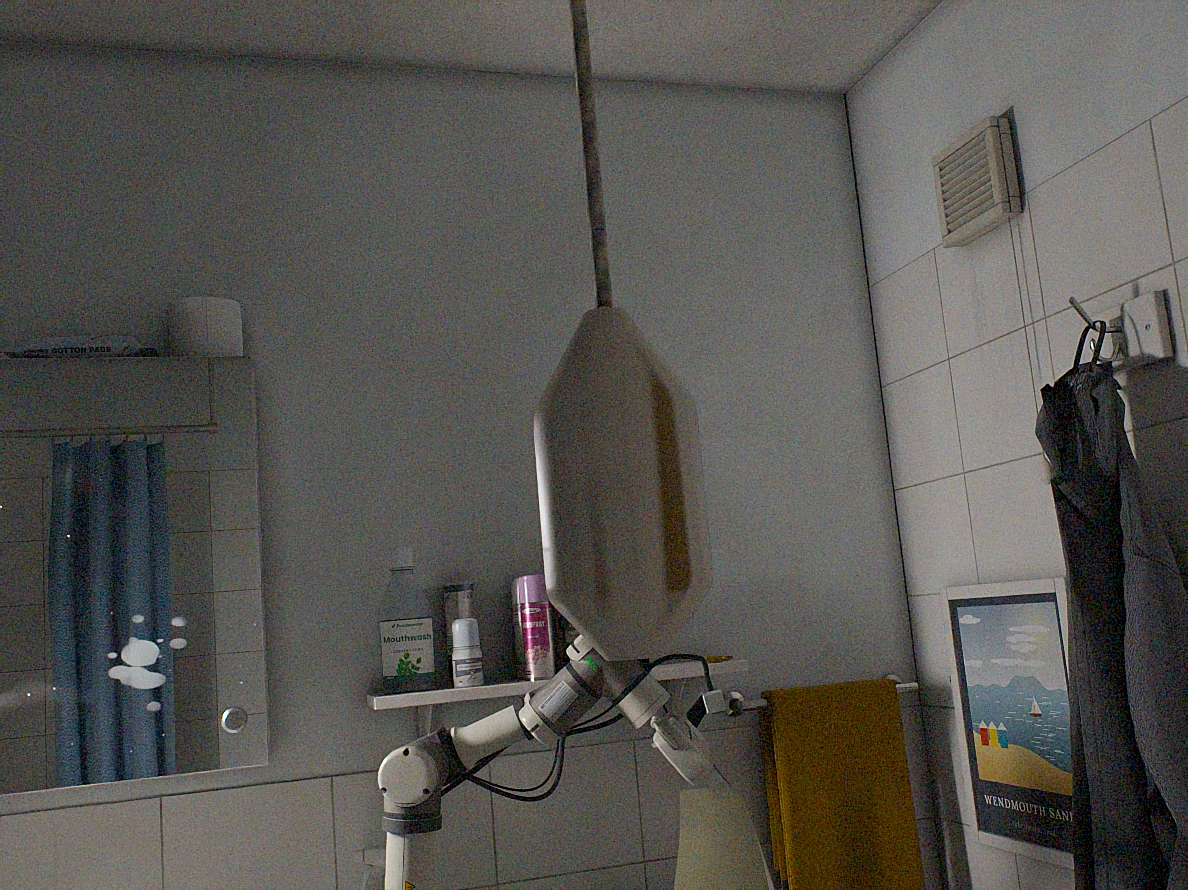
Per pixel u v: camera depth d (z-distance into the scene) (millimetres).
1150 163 1461
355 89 1916
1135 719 1338
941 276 1915
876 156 2102
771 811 1880
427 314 1887
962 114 1845
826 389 2082
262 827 1681
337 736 1736
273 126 1865
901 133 2019
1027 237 1699
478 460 1871
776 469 2026
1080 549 1425
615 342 147
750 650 1954
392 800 1411
